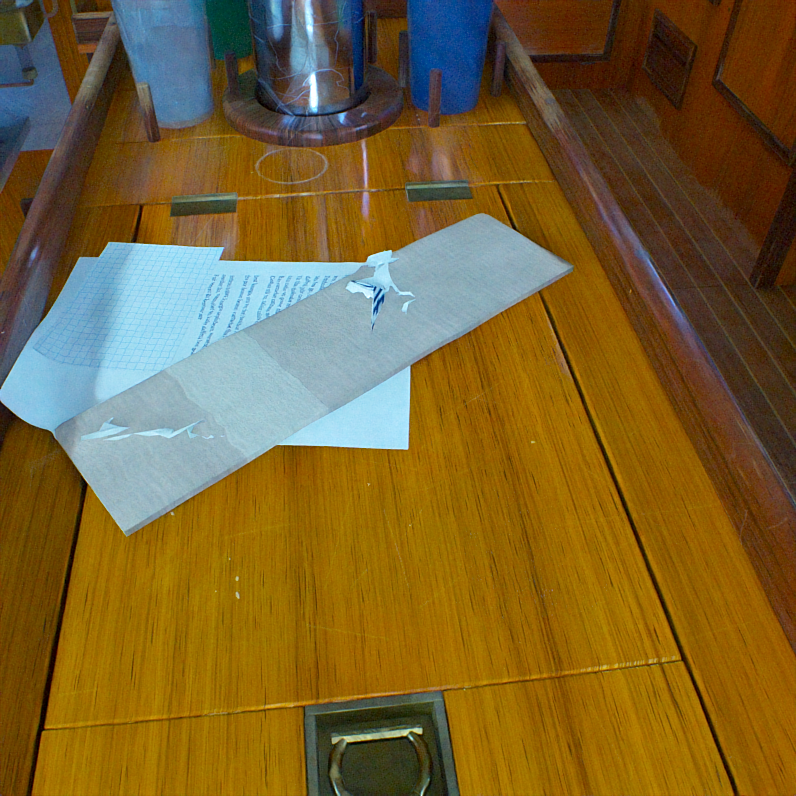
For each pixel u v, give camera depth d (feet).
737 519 1.077
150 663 0.956
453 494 1.148
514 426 1.245
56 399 1.269
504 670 0.957
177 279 1.499
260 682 0.942
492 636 0.989
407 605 1.019
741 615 1.011
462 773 0.869
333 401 1.253
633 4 7.066
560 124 1.750
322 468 1.180
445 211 1.686
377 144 1.895
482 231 1.604
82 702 0.918
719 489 1.122
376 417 1.251
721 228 5.898
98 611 1.005
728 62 5.660
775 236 5.061
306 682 0.943
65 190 1.582
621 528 1.108
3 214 4.288
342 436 1.219
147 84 1.796
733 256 5.639
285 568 1.056
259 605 1.016
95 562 1.057
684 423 1.220
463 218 1.667
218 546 1.079
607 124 7.087
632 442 1.223
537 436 1.230
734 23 5.503
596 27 7.146
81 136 1.725
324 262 1.549
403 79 2.116
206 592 1.028
